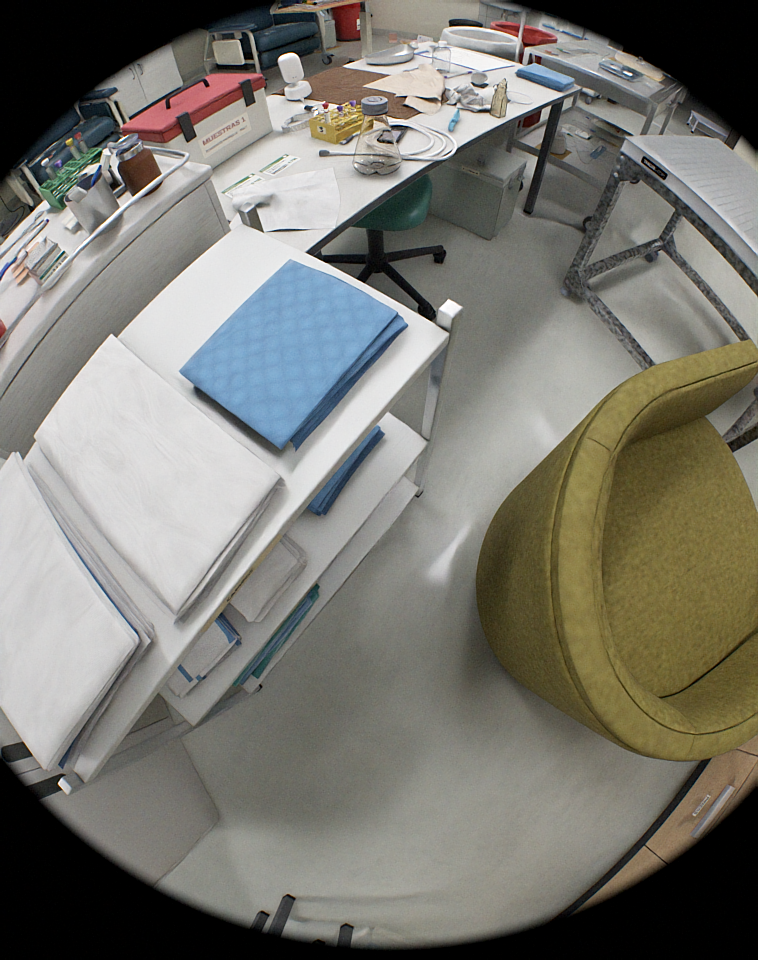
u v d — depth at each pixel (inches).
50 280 16.01
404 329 19.27
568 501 22.96
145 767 32.40
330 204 27.84
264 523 16.94
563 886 34.34
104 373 18.29
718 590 29.97
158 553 15.73
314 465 17.61
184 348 19.47
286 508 17.11
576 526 22.35
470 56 40.40
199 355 18.05
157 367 19.21
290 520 17.26
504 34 44.85
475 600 48.19
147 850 23.18
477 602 43.81
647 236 66.20
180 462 16.83
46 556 14.27
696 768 38.74
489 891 35.14
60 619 13.42
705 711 20.96
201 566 15.59
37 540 14.45
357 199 28.19
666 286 62.19
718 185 29.66
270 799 40.61
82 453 17.06
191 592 15.36
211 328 19.76
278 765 42.21
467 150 52.71
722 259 65.91
